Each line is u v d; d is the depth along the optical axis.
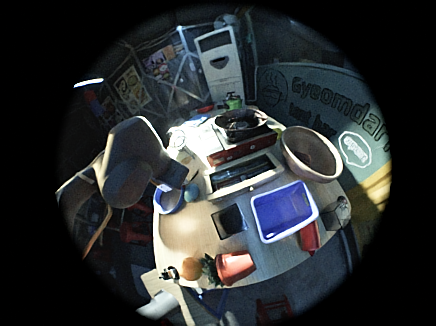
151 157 0.135
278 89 0.839
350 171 0.284
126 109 1.158
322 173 0.210
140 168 0.108
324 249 0.307
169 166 0.195
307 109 0.599
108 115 0.813
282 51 0.610
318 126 0.557
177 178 0.192
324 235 0.121
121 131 0.069
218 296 0.300
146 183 0.125
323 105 0.384
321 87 0.291
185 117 1.030
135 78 0.653
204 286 0.118
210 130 0.447
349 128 0.216
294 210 0.217
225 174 0.323
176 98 2.240
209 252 0.201
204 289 0.283
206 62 0.740
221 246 0.209
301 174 0.213
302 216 0.178
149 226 0.936
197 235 0.242
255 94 1.338
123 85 0.603
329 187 0.204
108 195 0.058
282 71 0.567
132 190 0.097
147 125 0.111
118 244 0.646
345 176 0.346
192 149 0.533
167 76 0.948
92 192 0.056
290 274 0.314
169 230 0.261
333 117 0.338
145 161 0.125
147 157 0.127
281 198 0.255
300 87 0.509
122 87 0.620
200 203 0.314
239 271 0.105
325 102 0.345
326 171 0.196
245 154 0.389
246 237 0.213
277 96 0.942
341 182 0.397
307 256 0.108
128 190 0.089
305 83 0.423
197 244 0.222
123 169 0.081
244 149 0.361
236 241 0.212
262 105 1.427
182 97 2.284
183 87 2.016
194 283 0.125
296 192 0.219
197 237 0.237
